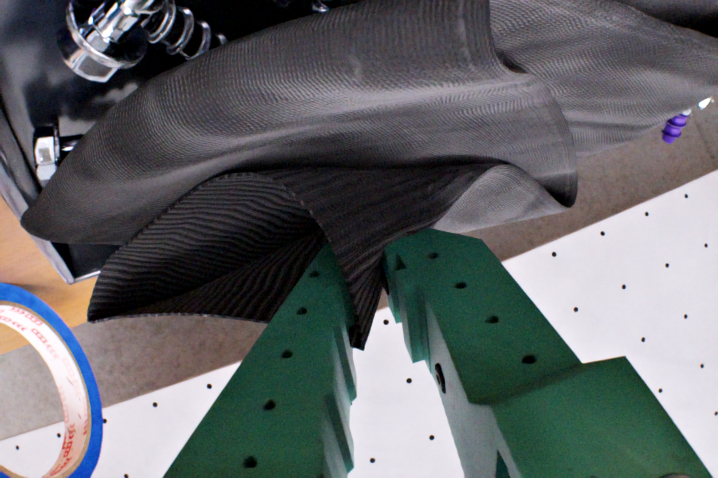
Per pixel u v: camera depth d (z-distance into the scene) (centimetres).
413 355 10.6
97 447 24.1
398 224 10.4
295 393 7.9
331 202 9.7
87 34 6.3
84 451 23.2
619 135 11.4
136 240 11.9
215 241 13.1
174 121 7.6
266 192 11.9
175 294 14.8
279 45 6.3
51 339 24.8
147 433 34.0
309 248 12.3
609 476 5.1
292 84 6.6
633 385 5.9
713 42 7.3
